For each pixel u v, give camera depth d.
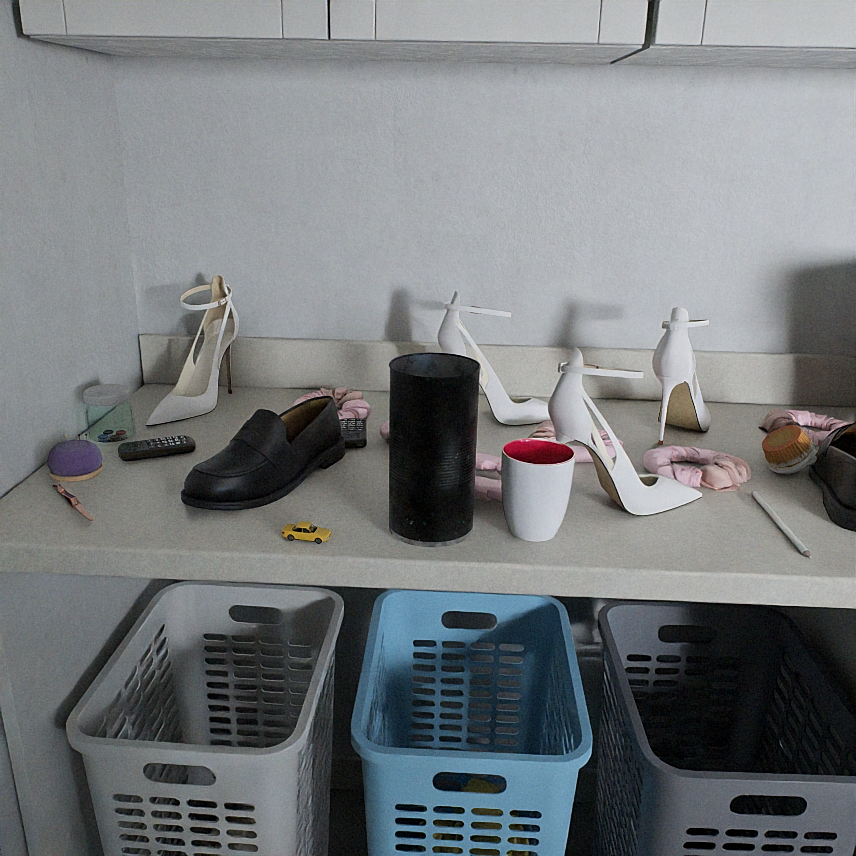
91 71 1.251
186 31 1.006
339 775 1.780
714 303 1.404
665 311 1.413
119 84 1.332
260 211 1.390
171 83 1.327
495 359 1.438
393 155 1.348
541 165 1.342
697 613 1.430
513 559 0.909
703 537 0.967
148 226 1.408
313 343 1.444
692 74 1.285
